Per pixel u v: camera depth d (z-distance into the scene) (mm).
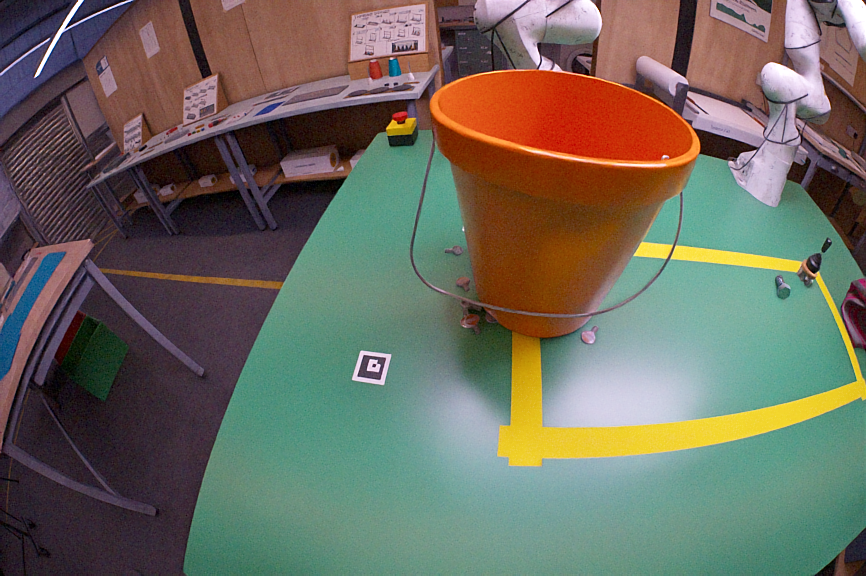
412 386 381
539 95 360
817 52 223
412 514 280
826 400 236
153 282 1804
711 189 611
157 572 581
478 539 257
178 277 1798
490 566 236
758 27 807
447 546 254
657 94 1348
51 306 474
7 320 441
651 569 196
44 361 453
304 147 2098
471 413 353
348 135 2001
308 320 460
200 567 209
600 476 283
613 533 237
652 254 486
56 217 1926
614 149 353
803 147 960
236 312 1541
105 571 437
